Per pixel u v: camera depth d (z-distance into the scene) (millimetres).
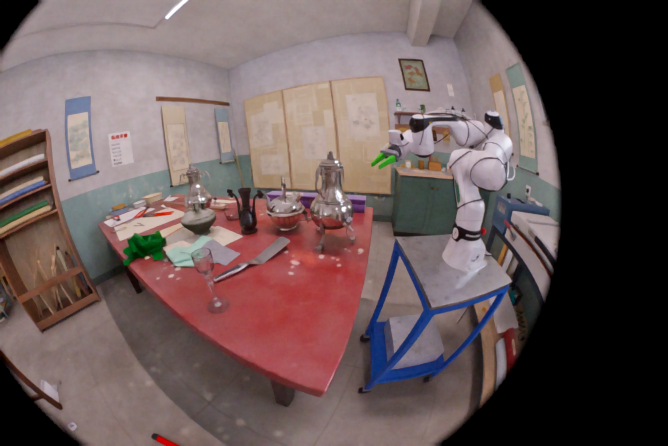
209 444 299
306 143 2725
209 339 348
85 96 1216
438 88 1337
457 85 1103
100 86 1347
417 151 567
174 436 302
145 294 1499
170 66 2086
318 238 730
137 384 590
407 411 258
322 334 317
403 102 1751
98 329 946
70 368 432
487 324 305
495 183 199
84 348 694
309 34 1893
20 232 710
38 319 613
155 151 2199
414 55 1339
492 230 518
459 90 1115
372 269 1526
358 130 2225
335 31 1726
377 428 250
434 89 1384
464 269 321
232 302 449
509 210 338
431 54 1155
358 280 455
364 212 914
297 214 773
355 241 658
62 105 1004
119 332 986
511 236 289
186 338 1045
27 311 479
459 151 344
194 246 728
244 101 3066
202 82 2645
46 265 980
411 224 1782
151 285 521
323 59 2130
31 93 558
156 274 583
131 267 628
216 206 1294
